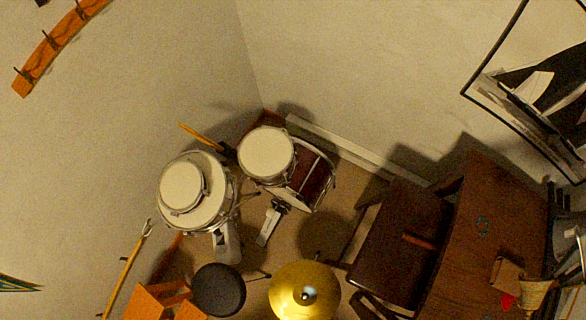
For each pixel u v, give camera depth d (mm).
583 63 206
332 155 1609
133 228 895
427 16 525
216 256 1138
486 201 569
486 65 510
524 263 452
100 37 423
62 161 446
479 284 460
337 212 1438
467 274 481
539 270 422
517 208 543
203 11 745
